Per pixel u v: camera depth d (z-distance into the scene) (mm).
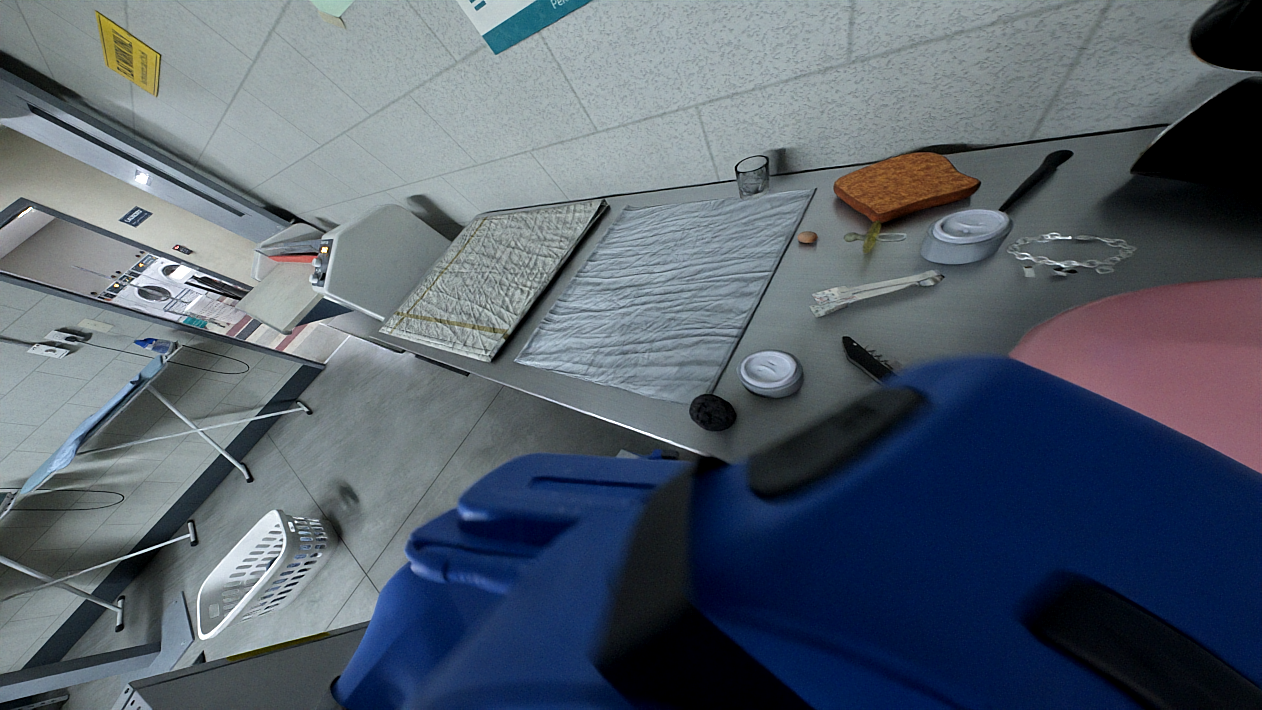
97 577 2470
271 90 921
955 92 424
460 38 587
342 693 214
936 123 462
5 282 1890
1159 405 196
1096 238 344
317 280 1082
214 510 2613
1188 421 188
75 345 2114
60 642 2432
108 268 7143
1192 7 309
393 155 1016
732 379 441
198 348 2498
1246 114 281
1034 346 235
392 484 1874
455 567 104
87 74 1217
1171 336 208
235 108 1079
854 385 375
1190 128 301
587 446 1454
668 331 523
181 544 2563
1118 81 368
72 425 2194
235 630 1817
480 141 821
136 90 1202
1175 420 190
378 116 867
